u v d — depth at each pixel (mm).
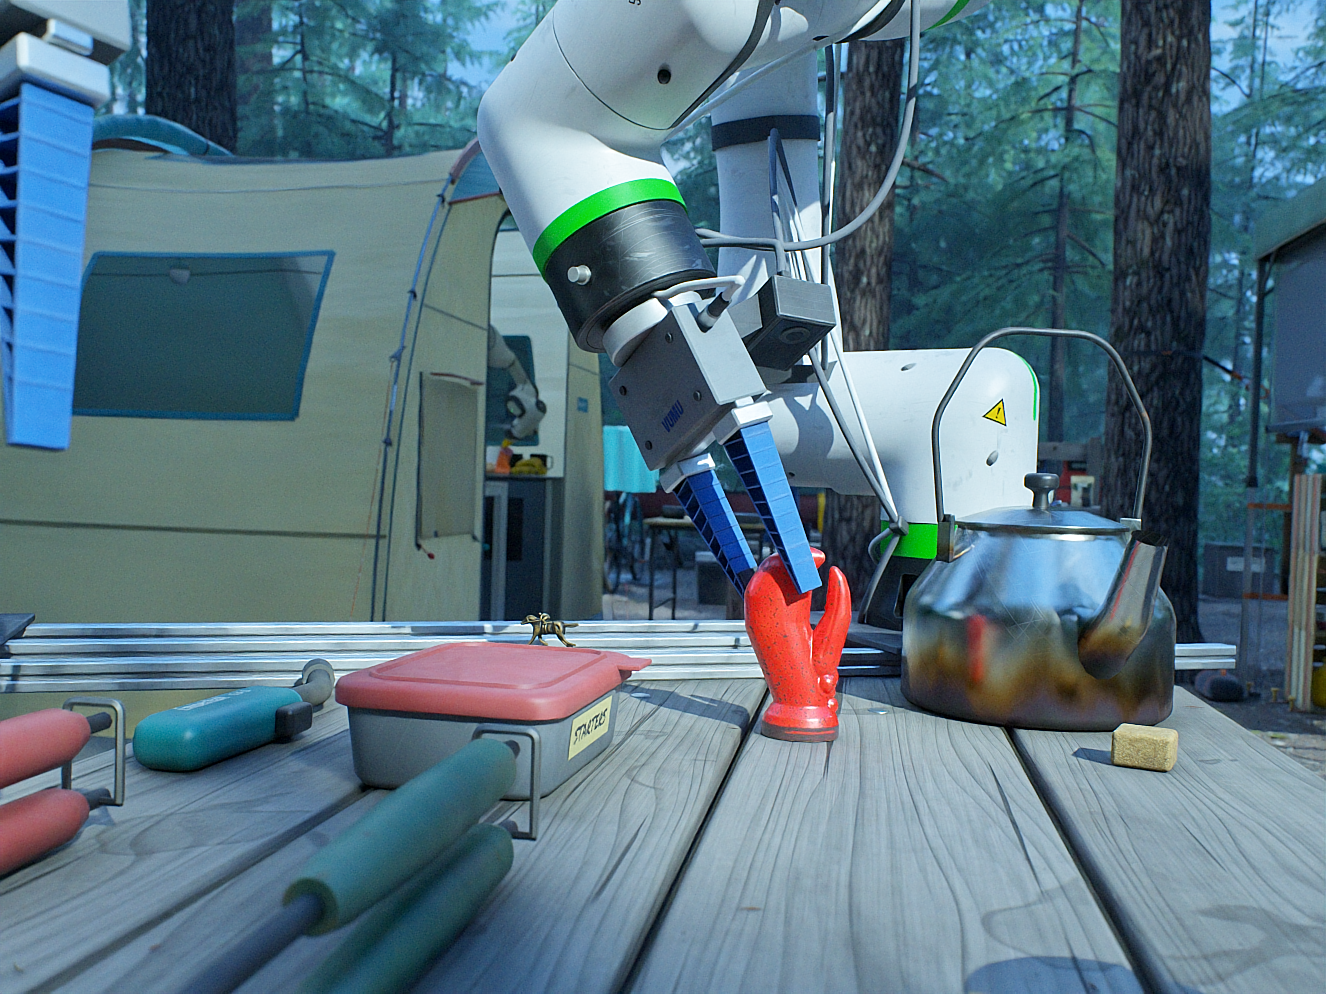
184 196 4010
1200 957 420
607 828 550
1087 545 825
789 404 1172
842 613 752
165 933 412
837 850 529
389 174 3998
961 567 846
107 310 3735
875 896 472
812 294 825
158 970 382
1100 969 407
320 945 406
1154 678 813
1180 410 5970
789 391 1174
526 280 5649
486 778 425
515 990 376
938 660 838
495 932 422
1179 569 5986
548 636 1033
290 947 403
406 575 3522
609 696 682
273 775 625
